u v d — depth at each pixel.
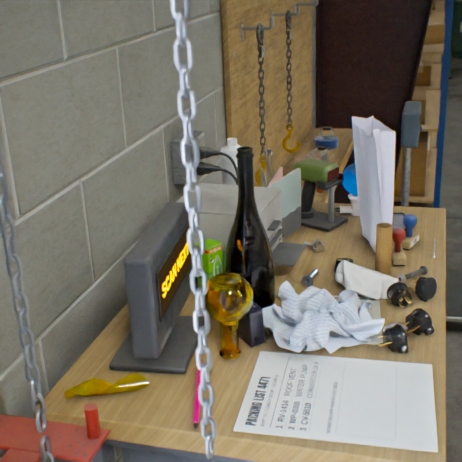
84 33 1.228
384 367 1.140
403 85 3.599
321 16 3.581
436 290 1.387
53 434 0.963
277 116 2.686
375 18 3.516
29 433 0.968
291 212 1.671
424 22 3.462
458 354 2.926
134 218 1.490
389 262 1.451
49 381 1.186
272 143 2.631
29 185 1.092
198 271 0.739
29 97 1.075
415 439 0.973
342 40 3.597
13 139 1.042
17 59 1.038
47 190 1.144
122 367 1.163
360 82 3.651
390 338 1.176
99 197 1.325
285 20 2.478
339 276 1.405
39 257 1.133
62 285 1.209
